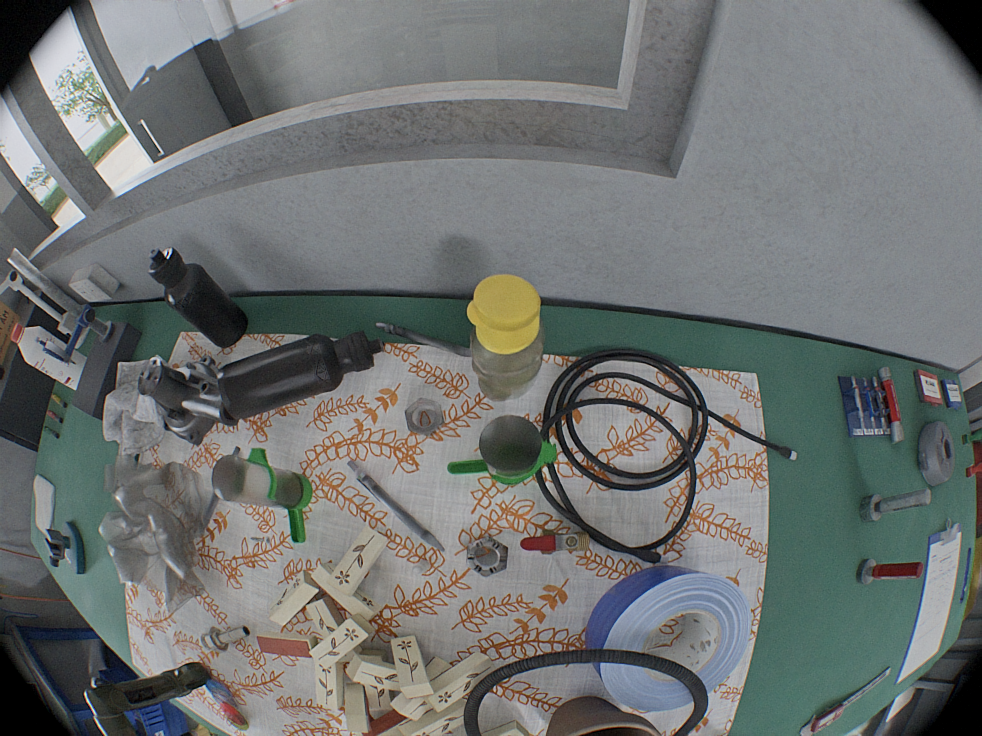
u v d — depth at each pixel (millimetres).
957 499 235
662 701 182
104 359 385
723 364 394
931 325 293
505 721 230
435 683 221
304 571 293
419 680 206
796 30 86
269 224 349
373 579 305
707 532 310
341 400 391
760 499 318
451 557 316
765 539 297
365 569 282
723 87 159
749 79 144
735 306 407
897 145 116
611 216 312
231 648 250
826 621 230
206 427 369
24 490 428
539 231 347
